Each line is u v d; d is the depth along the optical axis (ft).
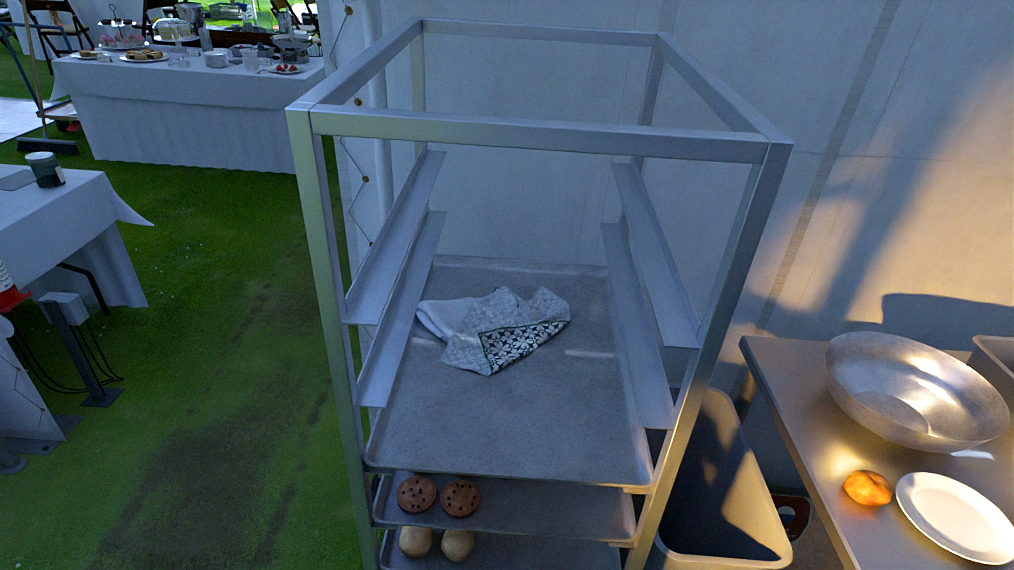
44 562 5.850
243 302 9.804
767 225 4.868
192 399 7.834
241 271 10.627
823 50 4.063
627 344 3.078
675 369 5.864
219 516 6.371
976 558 3.142
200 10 15.198
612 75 4.217
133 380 8.089
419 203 3.311
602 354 3.751
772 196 1.887
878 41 3.996
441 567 3.475
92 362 8.358
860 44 4.018
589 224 4.939
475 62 4.235
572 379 3.529
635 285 3.571
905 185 4.608
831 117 4.312
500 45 4.151
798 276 5.123
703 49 4.100
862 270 5.078
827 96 4.231
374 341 2.881
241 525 6.292
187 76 13.185
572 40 3.547
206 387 8.045
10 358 6.258
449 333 3.730
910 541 3.263
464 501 3.264
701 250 5.043
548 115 4.427
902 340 4.336
